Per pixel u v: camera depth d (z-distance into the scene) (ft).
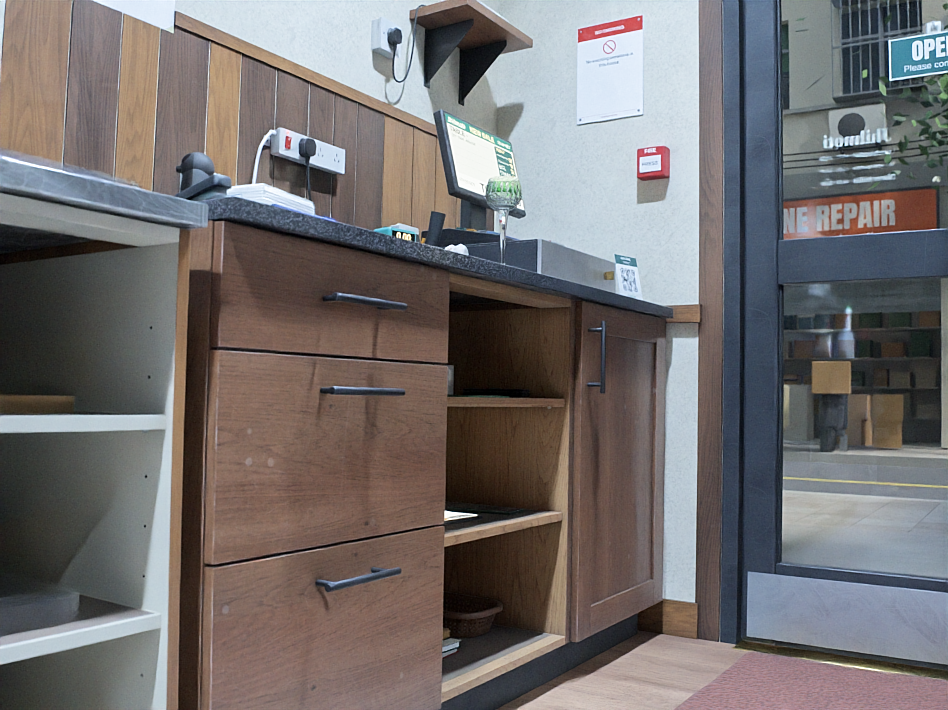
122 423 3.538
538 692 6.561
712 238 8.220
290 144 6.821
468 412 7.275
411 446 5.030
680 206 8.426
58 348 4.171
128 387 3.867
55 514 4.124
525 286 6.103
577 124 9.042
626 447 7.581
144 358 3.816
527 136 9.370
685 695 6.528
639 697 6.476
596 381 7.100
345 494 4.561
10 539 4.325
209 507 3.865
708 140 8.283
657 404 8.103
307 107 7.139
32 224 3.364
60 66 5.331
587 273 7.283
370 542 4.722
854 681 6.822
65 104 5.372
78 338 4.087
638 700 6.410
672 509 8.324
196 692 3.850
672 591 8.282
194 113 6.191
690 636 8.120
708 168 8.271
